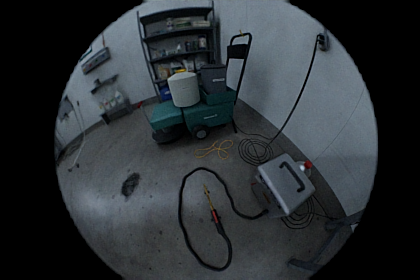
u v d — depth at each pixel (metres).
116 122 1.609
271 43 0.566
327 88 0.363
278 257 0.355
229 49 0.751
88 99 1.099
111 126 1.527
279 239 0.439
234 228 0.532
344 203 0.329
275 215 0.422
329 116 0.420
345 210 0.305
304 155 0.702
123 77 1.307
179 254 0.415
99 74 0.957
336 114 0.366
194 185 0.748
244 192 0.693
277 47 0.543
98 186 0.678
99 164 0.882
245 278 0.292
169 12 0.636
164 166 0.872
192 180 0.777
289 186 0.413
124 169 0.846
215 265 0.373
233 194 0.689
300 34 0.307
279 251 0.383
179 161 0.905
